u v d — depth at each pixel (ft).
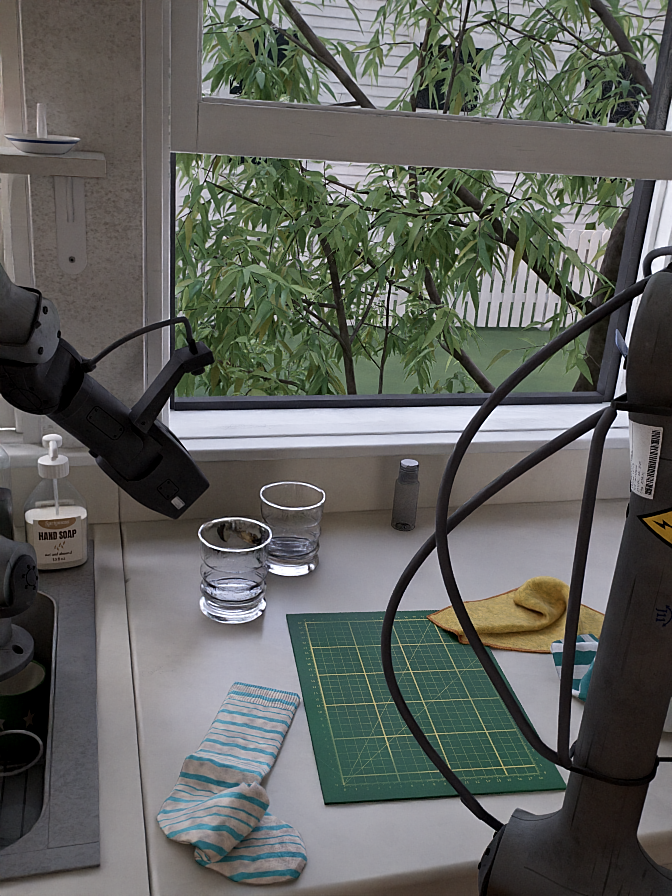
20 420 3.880
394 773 2.605
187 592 3.489
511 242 9.762
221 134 3.715
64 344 3.141
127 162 3.464
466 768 2.646
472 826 2.442
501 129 4.007
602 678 1.667
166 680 2.956
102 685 2.907
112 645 3.121
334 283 10.632
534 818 1.863
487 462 4.383
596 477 1.524
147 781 2.519
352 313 11.823
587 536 1.548
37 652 3.503
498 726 2.839
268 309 8.013
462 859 2.331
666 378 1.470
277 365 9.802
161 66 3.426
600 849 1.719
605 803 1.695
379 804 2.495
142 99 3.399
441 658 3.172
